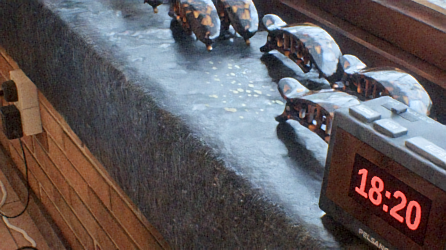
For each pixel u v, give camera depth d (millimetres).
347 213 673
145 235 1467
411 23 887
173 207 916
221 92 917
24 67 1370
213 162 799
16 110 1933
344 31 965
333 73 904
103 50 1033
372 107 679
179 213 905
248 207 752
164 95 916
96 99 1074
